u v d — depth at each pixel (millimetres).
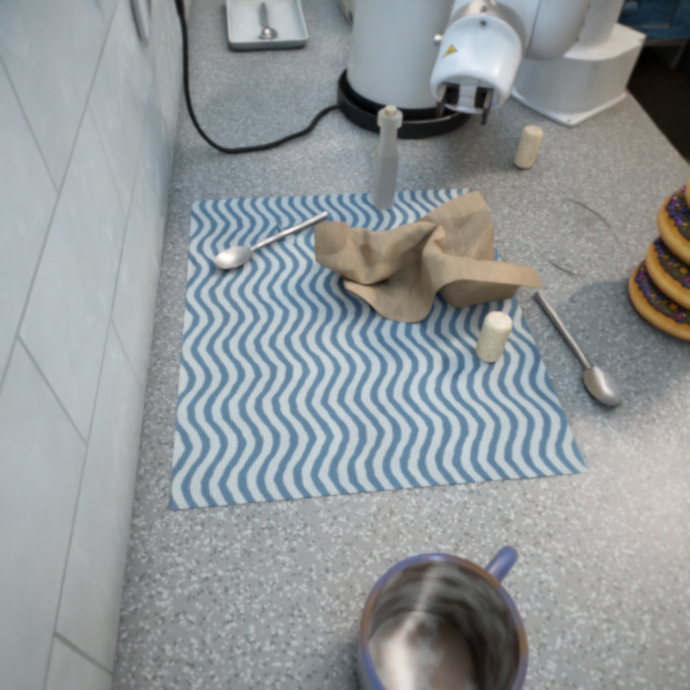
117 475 393
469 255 549
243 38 885
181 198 647
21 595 249
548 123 765
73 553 309
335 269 529
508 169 698
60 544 293
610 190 678
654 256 520
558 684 361
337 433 466
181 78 803
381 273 537
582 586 398
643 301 537
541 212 649
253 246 585
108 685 347
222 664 363
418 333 533
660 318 527
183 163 687
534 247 613
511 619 297
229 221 623
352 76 732
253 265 582
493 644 328
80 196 359
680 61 2827
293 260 588
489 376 505
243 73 825
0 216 255
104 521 361
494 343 491
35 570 264
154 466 445
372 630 355
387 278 574
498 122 763
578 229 633
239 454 452
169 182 658
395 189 668
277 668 362
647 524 427
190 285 563
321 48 879
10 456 248
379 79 700
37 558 267
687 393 501
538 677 363
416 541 414
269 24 918
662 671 367
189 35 893
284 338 525
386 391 492
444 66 532
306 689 355
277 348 518
